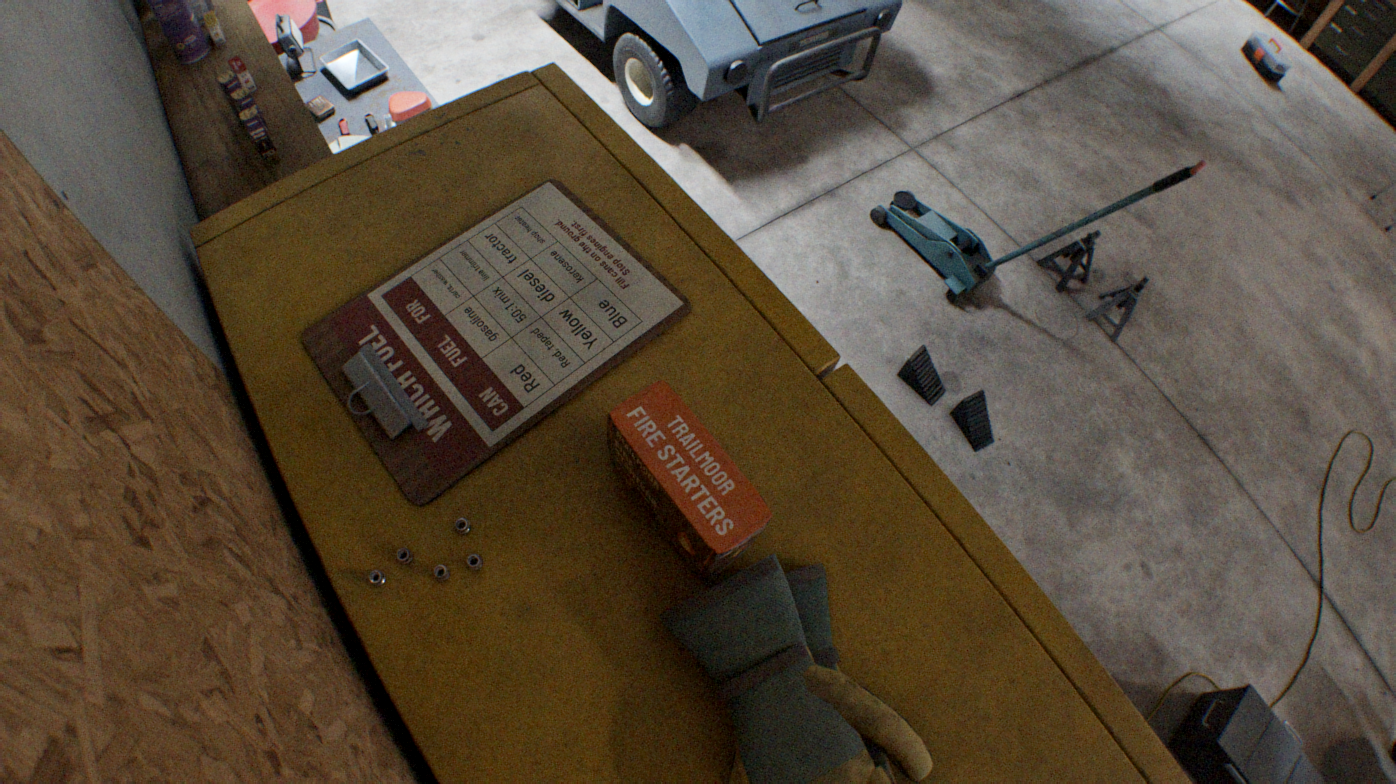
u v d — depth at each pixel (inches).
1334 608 83.06
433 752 18.03
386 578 20.31
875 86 131.67
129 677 8.36
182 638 10.60
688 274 26.06
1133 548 87.84
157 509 12.47
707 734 18.62
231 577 14.39
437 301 24.93
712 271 26.18
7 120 12.66
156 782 7.47
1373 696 75.68
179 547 12.56
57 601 7.65
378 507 21.35
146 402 14.76
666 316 24.99
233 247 26.08
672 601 20.41
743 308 25.44
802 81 112.06
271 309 24.71
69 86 18.92
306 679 15.12
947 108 130.02
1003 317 105.67
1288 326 109.44
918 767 17.32
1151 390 100.57
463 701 18.76
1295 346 107.20
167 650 9.87
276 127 36.69
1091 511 90.42
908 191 113.52
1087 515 90.12
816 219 113.18
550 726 18.56
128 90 28.94
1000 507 90.42
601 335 24.49
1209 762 68.28
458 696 18.82
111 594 9.13
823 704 18.03
